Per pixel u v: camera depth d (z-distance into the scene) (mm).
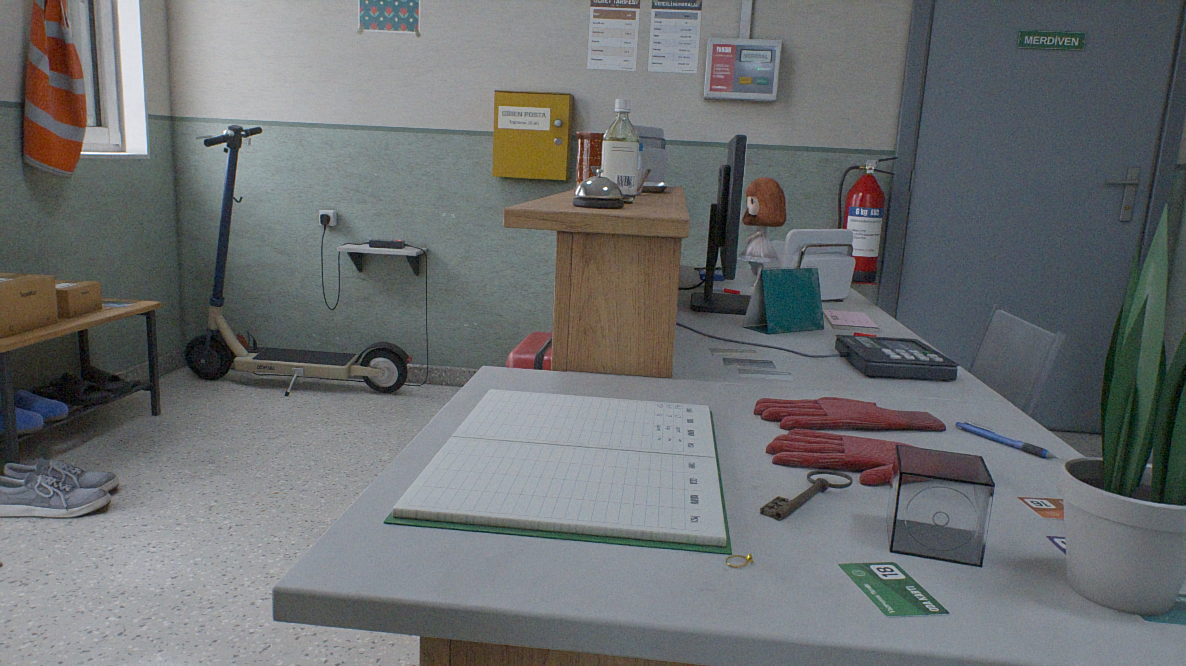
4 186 2936
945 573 719
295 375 3719
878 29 3503
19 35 2957
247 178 3898
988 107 3506
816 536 778
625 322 1308
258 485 2722
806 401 1170
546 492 818
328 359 3776
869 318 1901
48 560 2181
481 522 760
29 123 2959
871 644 606
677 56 3602
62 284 3000
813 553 744
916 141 3571
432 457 930
